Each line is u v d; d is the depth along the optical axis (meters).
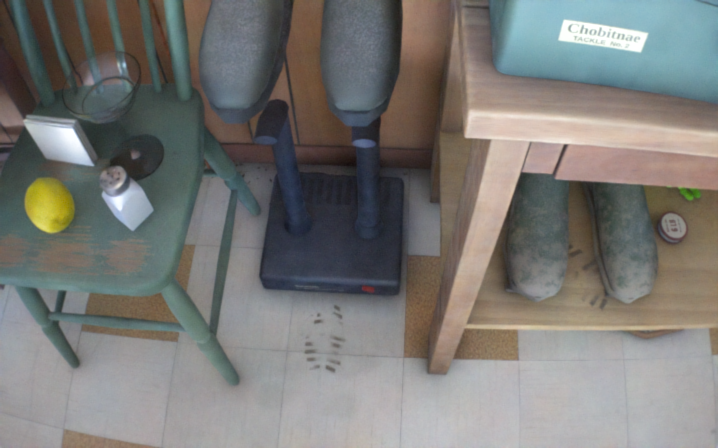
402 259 1.333
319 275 1.240
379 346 1.236
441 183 1.119
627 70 0.472
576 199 1.099
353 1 0.687
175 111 0.975
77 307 1.281
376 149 1.046
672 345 1.214
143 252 0.846
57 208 0.817
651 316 0.979
